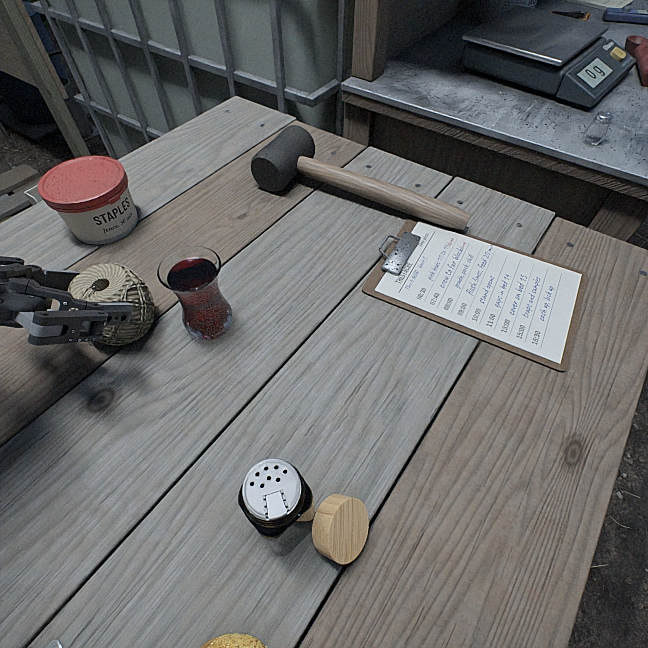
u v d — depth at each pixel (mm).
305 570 322
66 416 402
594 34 705
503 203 601
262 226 573
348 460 374
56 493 358
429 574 320
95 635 298
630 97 694
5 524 343
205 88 973
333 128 927
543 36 701
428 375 427
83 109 2394
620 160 579
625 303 485
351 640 295
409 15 778
